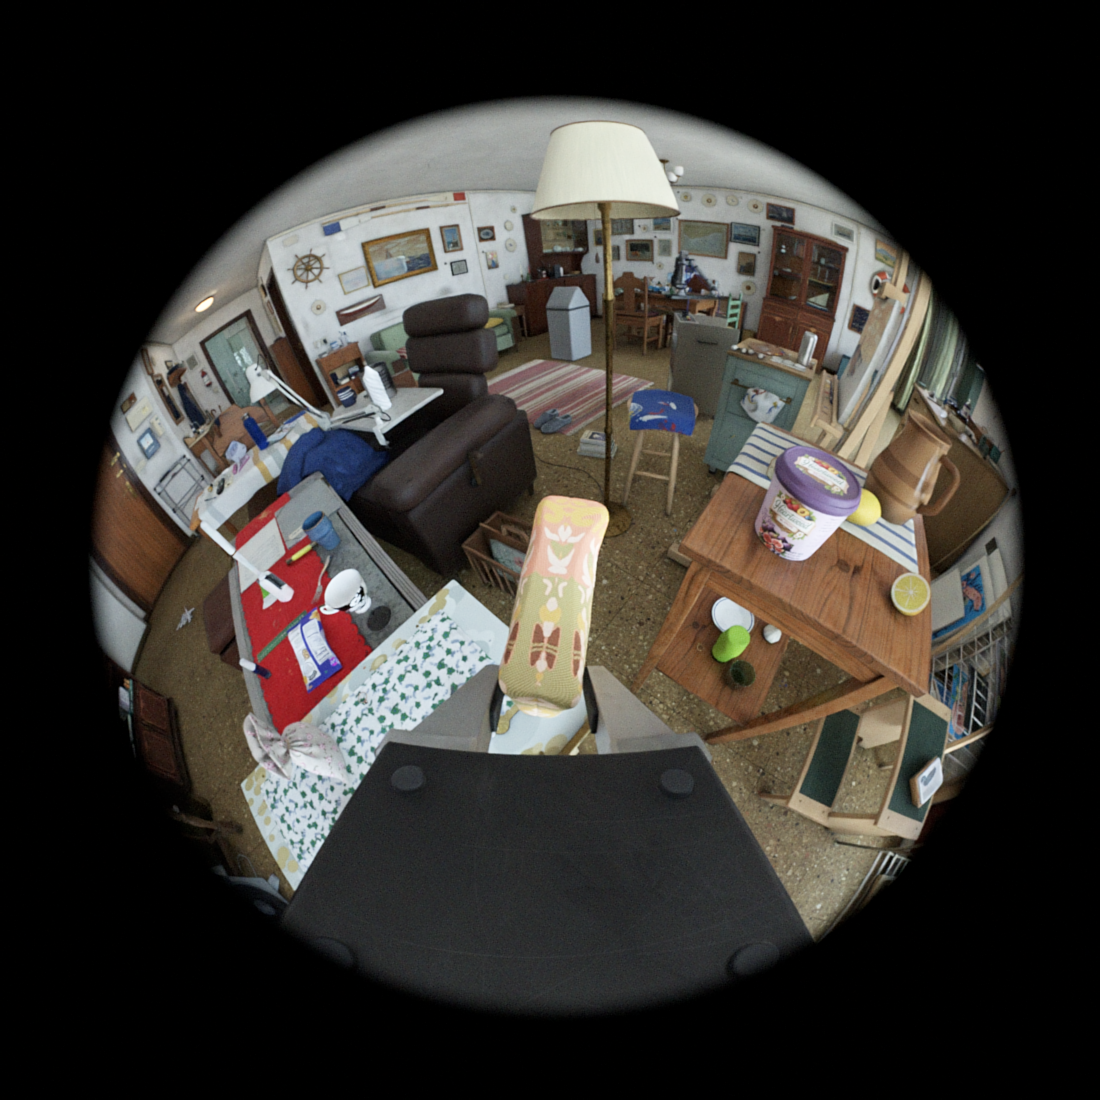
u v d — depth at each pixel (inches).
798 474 10.95
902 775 14.26
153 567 61.42
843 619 11.07
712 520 15.50
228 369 157.42
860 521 13.45
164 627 54.68
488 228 112.99
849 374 24.76
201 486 80.39
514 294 146.30
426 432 57.31
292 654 23.12
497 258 129.13
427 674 18.05
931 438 9.14
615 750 2.72
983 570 24.67
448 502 43.74
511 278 144.41
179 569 71.81
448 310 41.44
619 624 47.74
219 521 40.34
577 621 4.20
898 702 20.69
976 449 24.49
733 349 44.98
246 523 79.94
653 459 73.46
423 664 18.48
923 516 41.67
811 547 12.32
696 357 70.53
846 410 21.74
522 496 68.90
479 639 19.35
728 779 31.75
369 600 22.89
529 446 58.07
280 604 26.94
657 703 39.59
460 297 39.90
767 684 28.03
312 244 64.33
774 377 42.75
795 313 102.25
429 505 40.61
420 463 37.46
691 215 102.33
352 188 45.19
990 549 24.31
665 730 3.12
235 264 48.31
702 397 79.32
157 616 58.01
